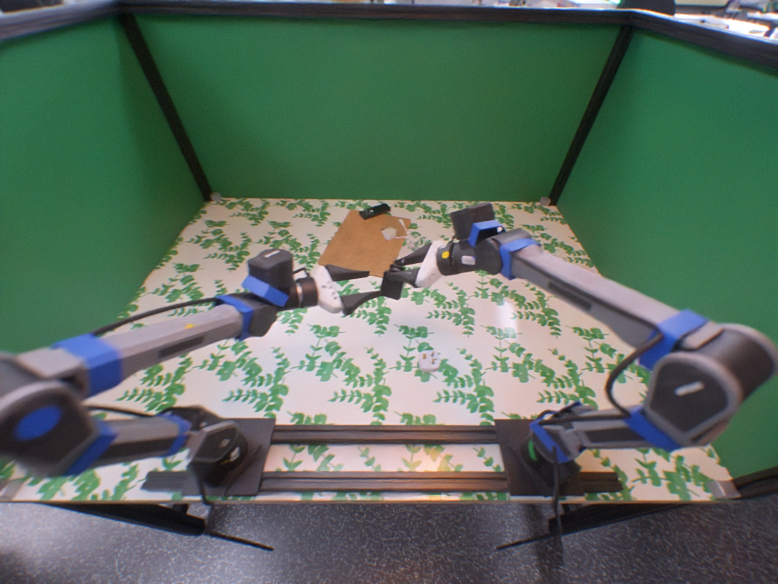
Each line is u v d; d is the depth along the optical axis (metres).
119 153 0.871
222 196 1.296
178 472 0.590
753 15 5.758
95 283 0.804
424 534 1.200
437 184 1.259
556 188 1.241
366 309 0.907
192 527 1.122
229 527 1.204
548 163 1.196
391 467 0.629
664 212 0.786
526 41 0.924
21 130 0.639
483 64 0.965
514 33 0.910
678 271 0.746
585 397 0.737
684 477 0.626
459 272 0.603
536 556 1.161
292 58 0.953
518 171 1.219
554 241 1.140
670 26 0.749
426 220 1.216
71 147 0.740
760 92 0.585
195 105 1.047
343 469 0.625
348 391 0.736
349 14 0.856
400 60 0.957
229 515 1.229
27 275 0.652
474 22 0.892
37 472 0.284
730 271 0.633
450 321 0.883
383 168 1.209
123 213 0.887
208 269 1.009
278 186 1.263
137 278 0.938
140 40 0.903
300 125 1.094
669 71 0.776
